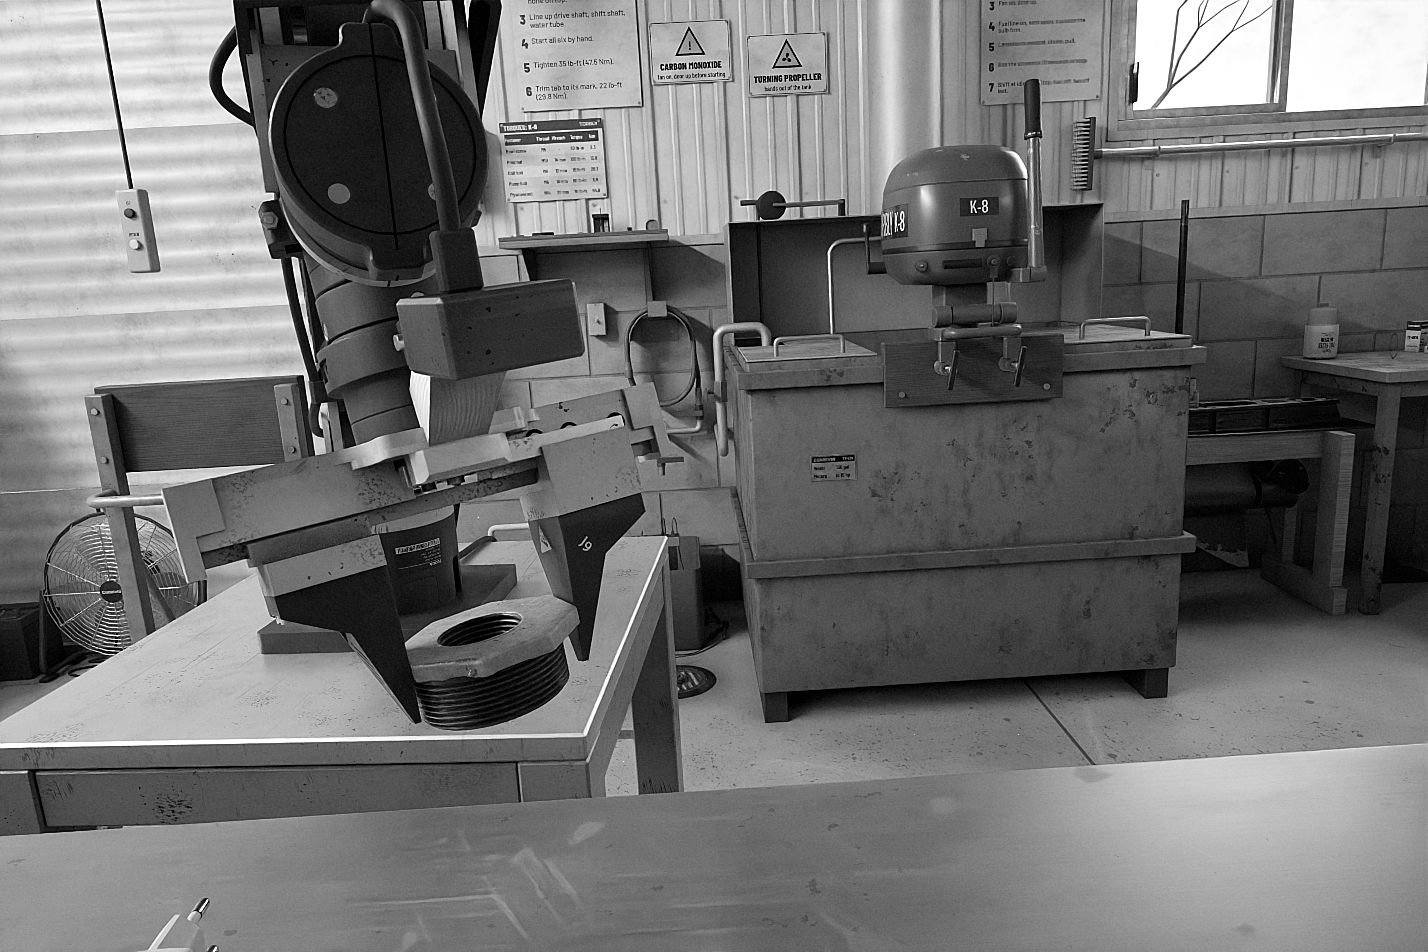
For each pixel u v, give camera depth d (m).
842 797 0.435
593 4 2.941
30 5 2.855
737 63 2.999
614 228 3.094
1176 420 2.296
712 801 0.437
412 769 0.525
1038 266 2.105
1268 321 3.220
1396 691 2.439
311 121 0.278
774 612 2.367
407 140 0.287
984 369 2.230
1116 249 3.153
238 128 2.928
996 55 3.010
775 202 2.699
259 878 0.398
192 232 2.985
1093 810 0.414
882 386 2.256
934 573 2.359
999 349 2.221
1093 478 2.321
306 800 0.534
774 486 2.299
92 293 3.017
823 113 3.039
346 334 0.343
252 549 0.325
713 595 3.363
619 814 0.431
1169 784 0.431
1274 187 3.133
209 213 2.980
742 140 3.049
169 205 2.967
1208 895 0.356
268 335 3.047
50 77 2.893
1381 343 3.249
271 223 0.340
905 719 2.432
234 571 3.188
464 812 0.439
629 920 0.360
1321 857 0.374
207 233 2.988
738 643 2.984
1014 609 2.386
